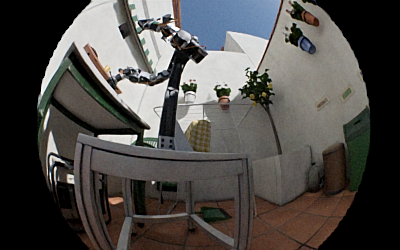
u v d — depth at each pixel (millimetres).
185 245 248
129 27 744
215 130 1350
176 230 384
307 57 502
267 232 251
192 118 1423
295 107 897
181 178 153
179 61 557
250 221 177
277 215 377
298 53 606
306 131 736
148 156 138
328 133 424
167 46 2609
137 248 132
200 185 1067
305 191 486
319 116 540
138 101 1492
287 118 1066
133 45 1033
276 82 1195
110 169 98
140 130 567
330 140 393
